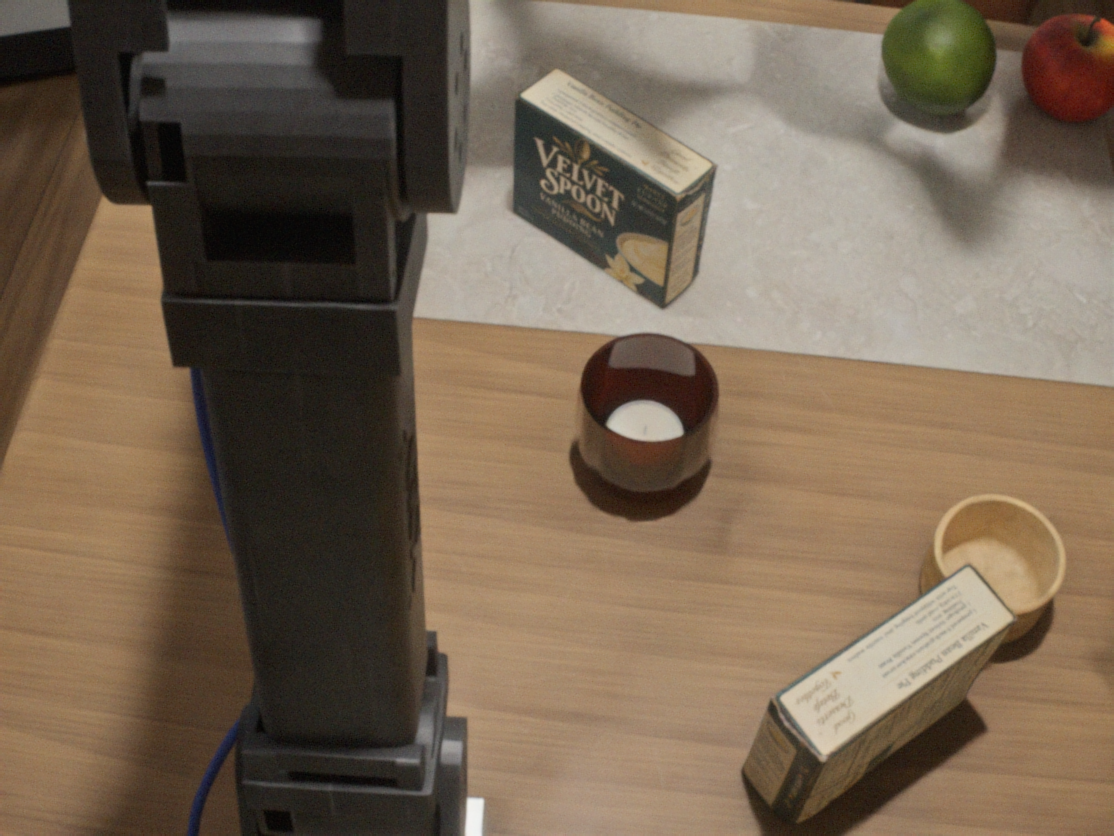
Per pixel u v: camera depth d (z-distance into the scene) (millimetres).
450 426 752
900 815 641
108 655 678
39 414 753
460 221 828
